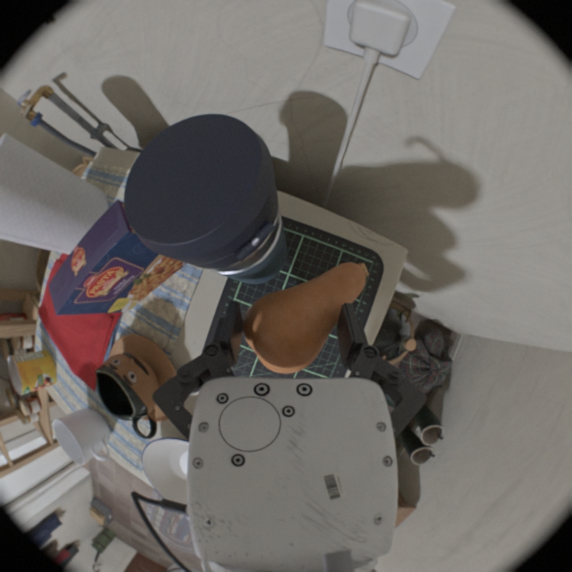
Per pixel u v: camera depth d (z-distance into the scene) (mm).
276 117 246
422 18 51
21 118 197
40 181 135
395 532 588
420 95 129
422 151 196
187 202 81
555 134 58
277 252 177
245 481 68
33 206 137
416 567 300
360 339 140
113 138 436
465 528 309
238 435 85
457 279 468
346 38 97
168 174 82
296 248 272
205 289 275
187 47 137
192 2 71
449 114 129
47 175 145
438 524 436
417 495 679
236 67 168
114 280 184
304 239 272
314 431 88
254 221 91
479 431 608
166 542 1021
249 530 51
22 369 185
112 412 191
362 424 91
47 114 270
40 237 171
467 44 53
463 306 628
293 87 184
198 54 150
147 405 210
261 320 163
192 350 272
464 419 736
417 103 139
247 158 81
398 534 562
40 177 134
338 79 153
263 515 56
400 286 809
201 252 87
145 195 81
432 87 113
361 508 58
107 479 1082
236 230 86
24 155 98
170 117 301
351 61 126
